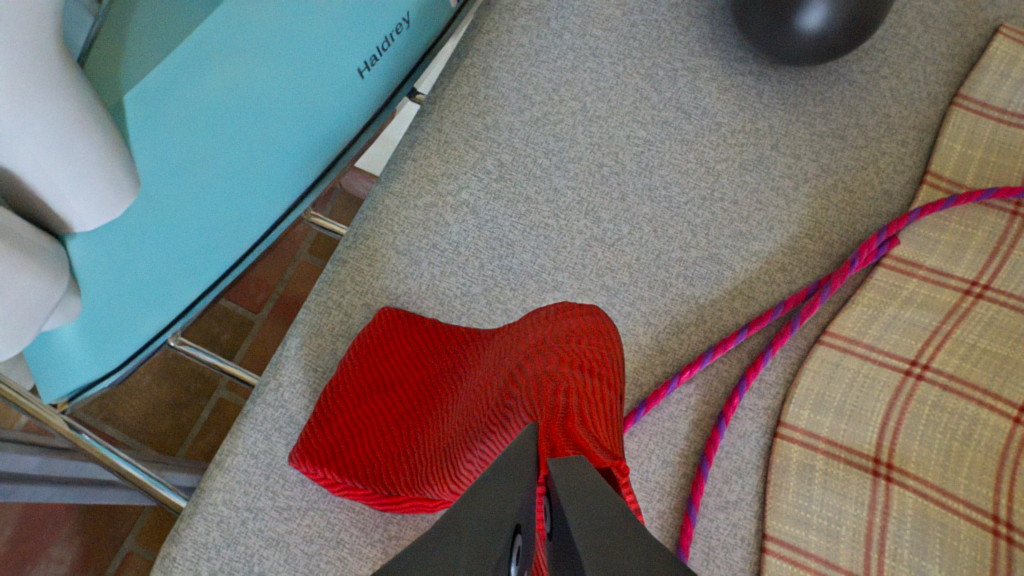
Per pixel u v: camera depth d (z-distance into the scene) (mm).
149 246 229
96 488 627
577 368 141
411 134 268
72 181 194
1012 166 256
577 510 94
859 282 247
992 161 257
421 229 256
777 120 265
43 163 185
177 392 1140
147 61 211
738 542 225
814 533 224
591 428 117
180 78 214
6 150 178
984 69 262
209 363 265
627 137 264
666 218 255
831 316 244
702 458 229
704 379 239
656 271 250
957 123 260
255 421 239
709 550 225
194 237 240
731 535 226
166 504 250
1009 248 248
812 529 224
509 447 113
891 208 254
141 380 1146
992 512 224
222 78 220
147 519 1088
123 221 220
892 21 275
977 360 238
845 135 262
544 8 280
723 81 270
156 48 212
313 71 240
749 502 228
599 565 81
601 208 257
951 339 240
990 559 219
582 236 254
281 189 259
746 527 226
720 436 230
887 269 246
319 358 244
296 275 1188
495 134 266
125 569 1070
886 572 221
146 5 216
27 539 1084
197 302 263
